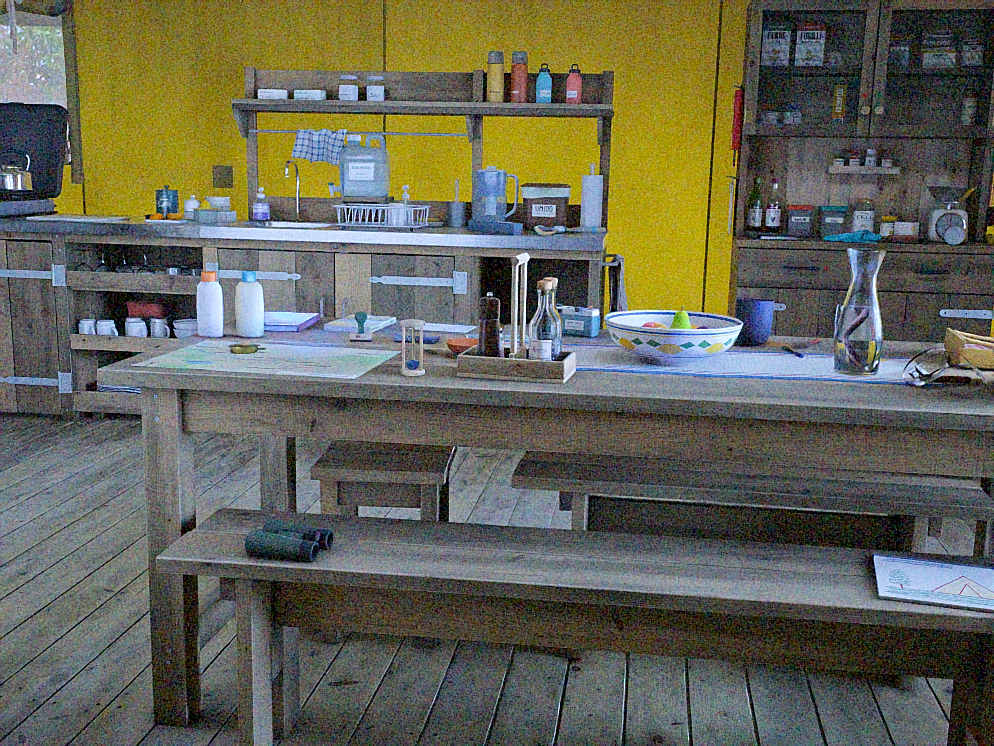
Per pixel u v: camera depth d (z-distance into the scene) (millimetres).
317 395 2034
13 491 3803
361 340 2459
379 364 2191
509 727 2282
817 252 4373
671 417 2010
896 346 2554
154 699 2257
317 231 4466
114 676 2472
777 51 4440
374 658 2582
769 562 2005
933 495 2444
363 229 4554
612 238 4972
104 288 4703
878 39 4366
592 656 2617
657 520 2627
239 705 2019
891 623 1812
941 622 1800
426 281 4467
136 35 5114
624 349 2250
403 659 2580
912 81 4603
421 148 5025
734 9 4714
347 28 4970
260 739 2061
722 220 4887
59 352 4766
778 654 1987
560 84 4787
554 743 2232
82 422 4795
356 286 4517
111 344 4725
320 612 2093
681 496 2471
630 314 2393
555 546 2063
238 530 2116
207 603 2411
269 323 2592
